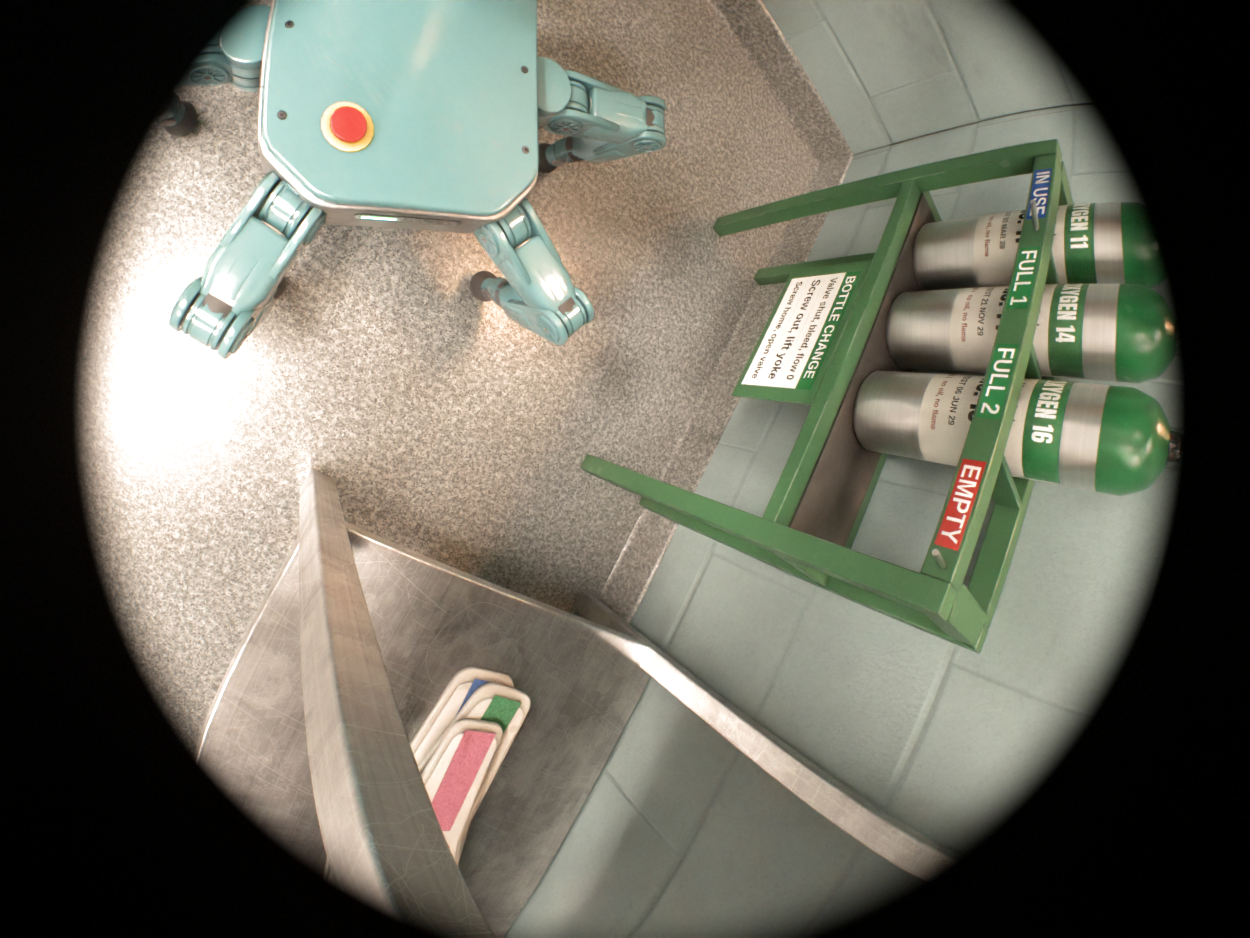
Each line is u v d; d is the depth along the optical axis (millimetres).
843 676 596
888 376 611
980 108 883
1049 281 541
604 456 943
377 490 712
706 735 678
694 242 1018
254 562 621
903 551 627
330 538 430
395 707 237
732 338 1109
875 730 535
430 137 460
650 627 857
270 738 456
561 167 827
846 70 973
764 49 1019
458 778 553
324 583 332
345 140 409
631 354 955
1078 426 419
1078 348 469
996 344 477
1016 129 829
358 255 662
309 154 401
